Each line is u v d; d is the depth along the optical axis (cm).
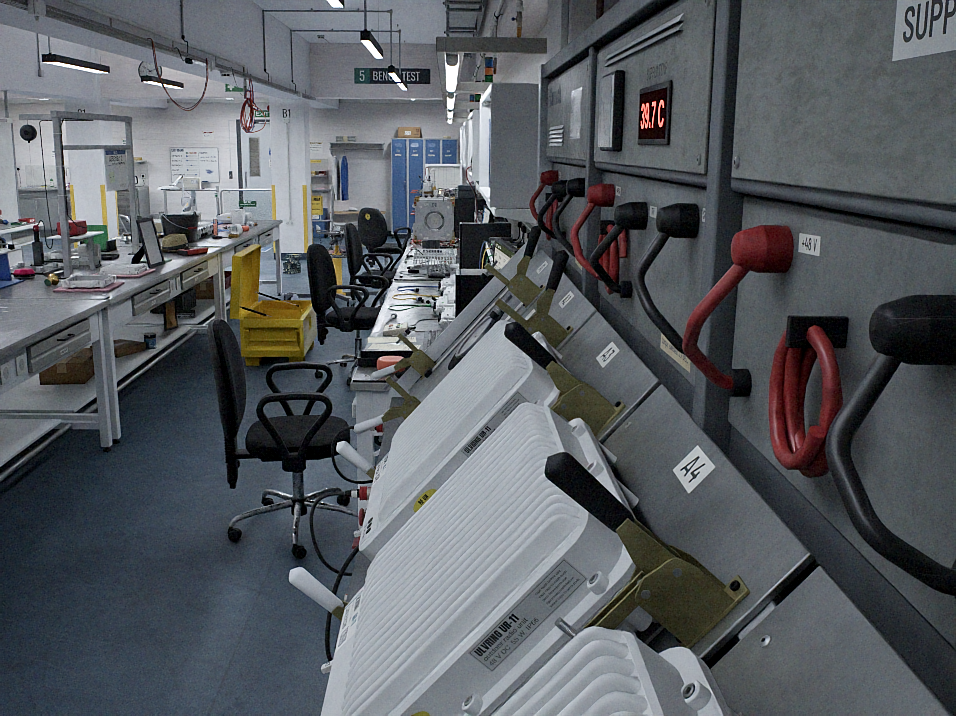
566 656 43.2
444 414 104.3
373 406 334.8
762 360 64.9
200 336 808.8
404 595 69.5
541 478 63.3
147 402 601.5
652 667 40.9
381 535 97.1
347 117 1655.2
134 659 300.4
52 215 1621.2
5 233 909.2
